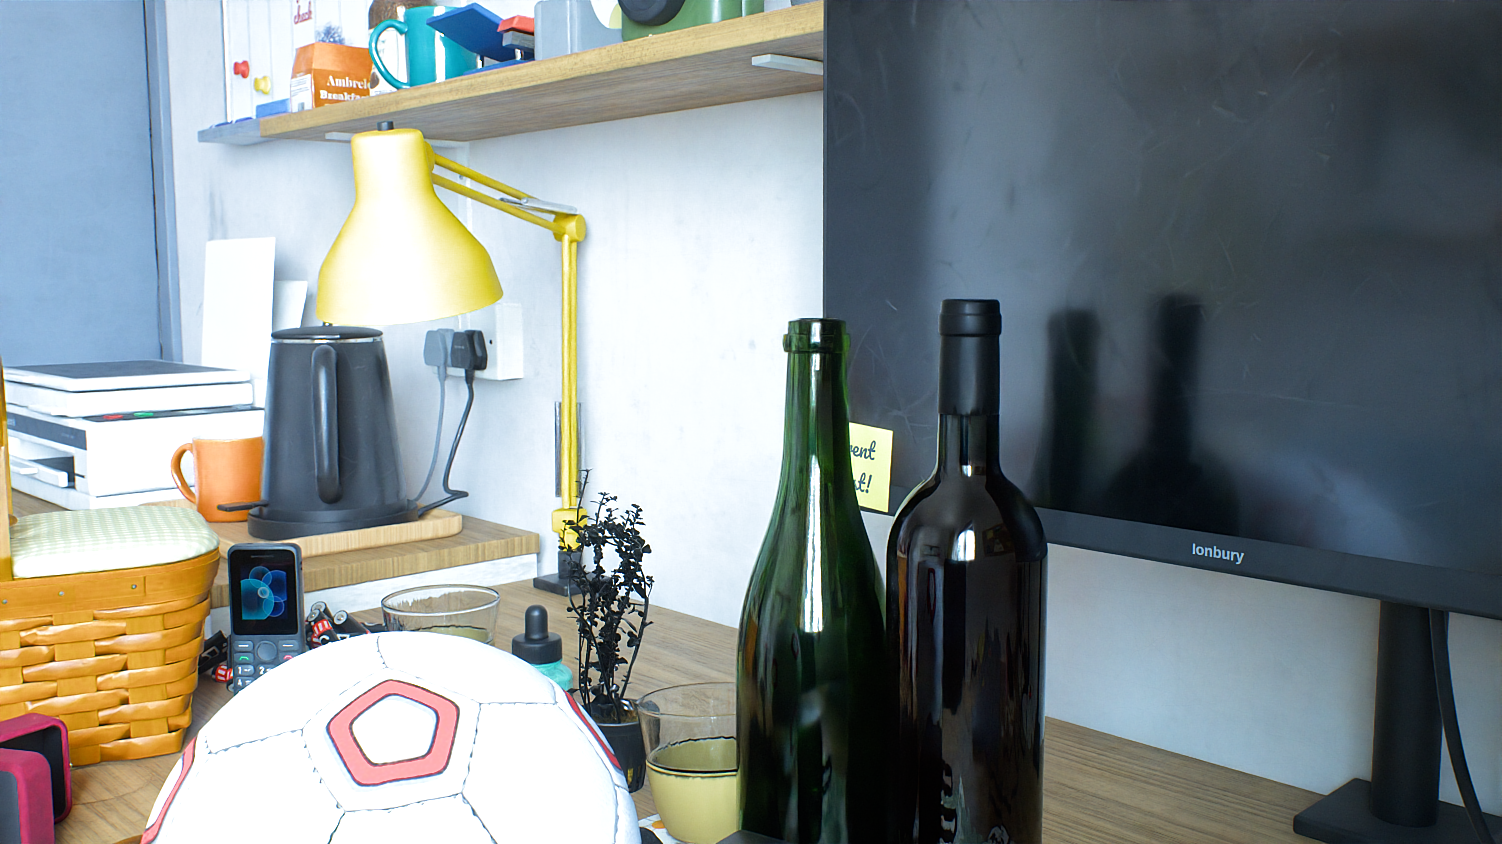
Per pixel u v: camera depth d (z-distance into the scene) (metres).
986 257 0.735
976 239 0.739
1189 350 0.650
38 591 0.826
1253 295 0.624
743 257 1.220
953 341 0.619
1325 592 0.846
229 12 1.988
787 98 1.163
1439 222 0.561
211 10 2.064
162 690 0.885
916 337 0.776
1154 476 0.669
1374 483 0.589
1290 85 0.603
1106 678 0.970
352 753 0.441
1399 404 0.579
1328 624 0.846
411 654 0.485
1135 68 0.659
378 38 1.350
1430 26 0.558
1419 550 0.577
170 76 2.208
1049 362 0.710
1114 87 0.669
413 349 1.681
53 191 2.182
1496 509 0.554
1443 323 0.563
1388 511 0.586
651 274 1.320
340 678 0.469
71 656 0.850
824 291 0.828
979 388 0.618
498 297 1.050
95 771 0.870
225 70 2.008
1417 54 0.562
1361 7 0.578
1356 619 0.833
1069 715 0.996
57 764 0.787
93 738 0.871
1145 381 0.669
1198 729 0.919
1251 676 0.887
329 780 0.435
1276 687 0.875
